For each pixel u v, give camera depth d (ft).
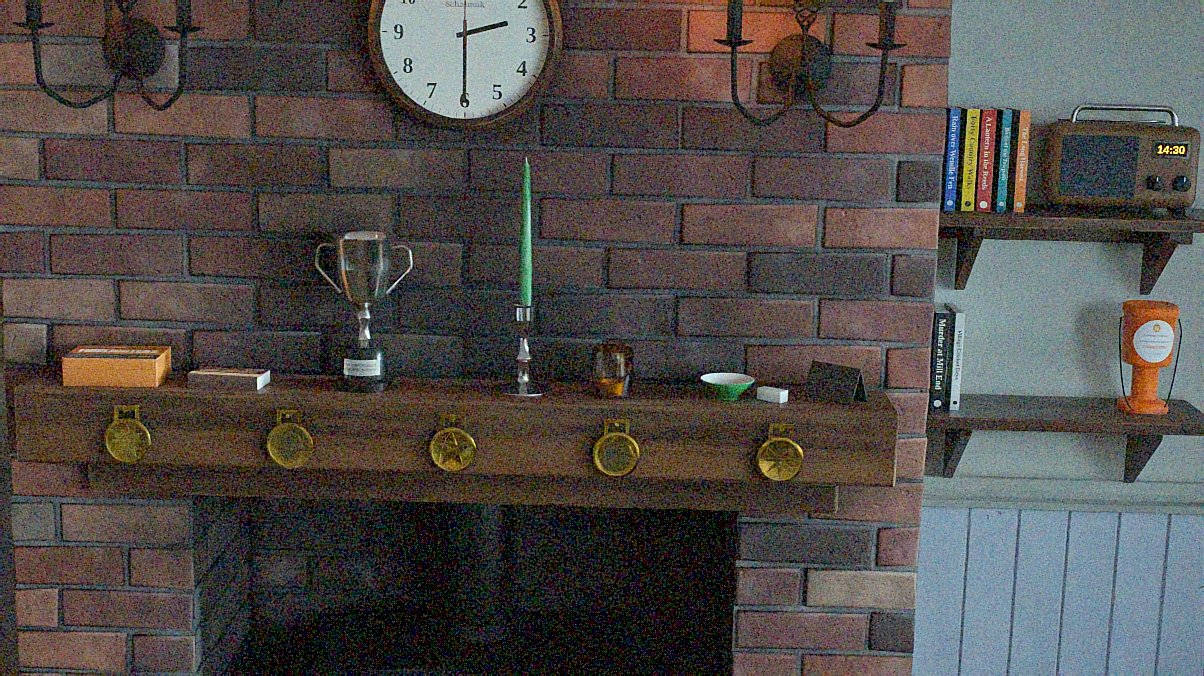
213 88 8.658
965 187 9.662
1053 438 10.419
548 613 10.399
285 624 10.585
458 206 8.750
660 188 8.706
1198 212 9.902
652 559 10.453
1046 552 10.562
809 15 8.319
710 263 8.778
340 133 8.690
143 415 8.485
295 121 8.682
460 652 9.735
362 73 8.626
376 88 8.639
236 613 10.280
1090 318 10.271
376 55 8.467
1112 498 10.407
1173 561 10.554
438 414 8.450
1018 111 9.616
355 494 8.932
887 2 8.051
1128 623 10.638
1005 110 9.574
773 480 8.407
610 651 9.806
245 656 10.500
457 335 8.899
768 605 9.146
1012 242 10.193
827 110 8.632
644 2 8.534
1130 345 9.882
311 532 10.473
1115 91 10.008
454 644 9.856
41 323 8.937
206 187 8.779
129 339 8.919
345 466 8.512
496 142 8.686
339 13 8.573
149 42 8.567
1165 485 10.405
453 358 8.901
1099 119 9.888
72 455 8.533
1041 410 9.963
